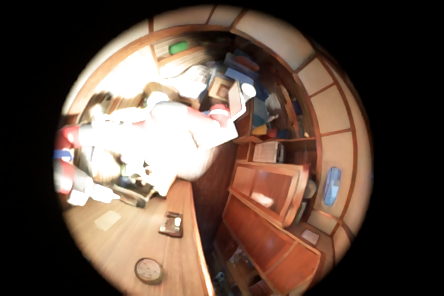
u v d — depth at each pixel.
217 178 1.714
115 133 0.161
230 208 1.546
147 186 0.636
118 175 0.484
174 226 0.375
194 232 0.398
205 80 0.774
